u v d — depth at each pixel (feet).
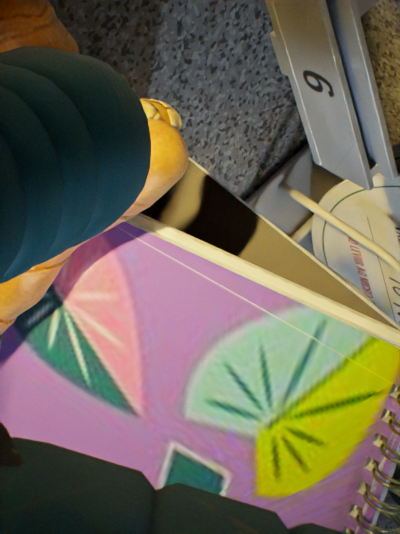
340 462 1.241
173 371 1.328
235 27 1.724
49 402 1.430
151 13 1.609
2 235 0.278
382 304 2.030
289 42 1.354
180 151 1.217
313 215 1.998
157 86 1.672
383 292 1.999
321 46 1.309
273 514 0.195
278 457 1.279
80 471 0.189
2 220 0.277
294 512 1.281
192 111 1.738
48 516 0.175
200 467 1.334
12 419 1.466
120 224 1.327
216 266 1.273
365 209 1.849
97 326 1.371
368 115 1.394
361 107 1.393
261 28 1.760
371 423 1.214
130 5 1.579
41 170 0.286
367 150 1.451
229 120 1.798
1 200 0.276
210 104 1.757
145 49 1.629
